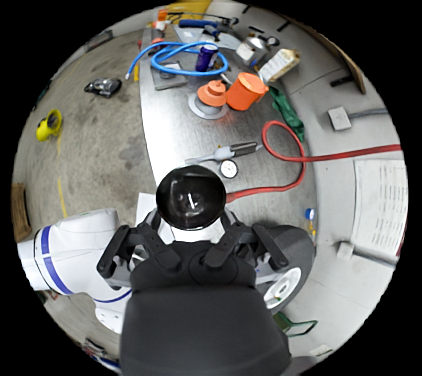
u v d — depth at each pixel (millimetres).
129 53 684
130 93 917
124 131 979
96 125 847
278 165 391
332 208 407
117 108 903
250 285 57
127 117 964
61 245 84
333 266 387
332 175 373
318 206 496
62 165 721
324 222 468
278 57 208
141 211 1096
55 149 616
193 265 70
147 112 262
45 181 580
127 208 1063
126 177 1039
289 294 311
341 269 322
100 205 967
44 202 586
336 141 293
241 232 105
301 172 427
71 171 795
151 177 1113
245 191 337
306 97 321
